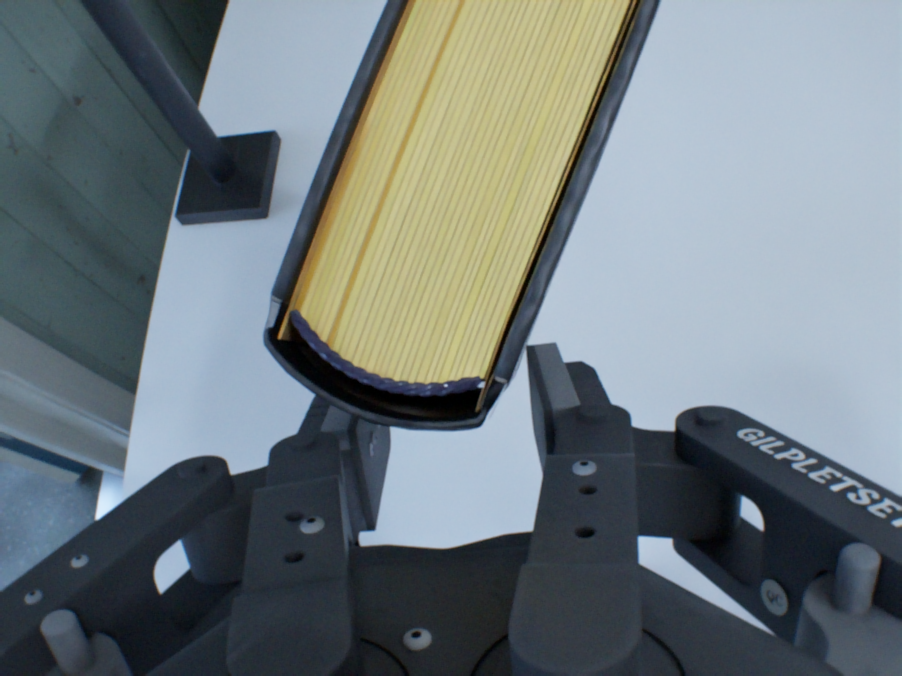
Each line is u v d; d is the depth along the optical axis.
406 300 0.097
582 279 0.372
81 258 0.872
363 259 0.098
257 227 0.413
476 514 0.335
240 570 0.113
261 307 0.392
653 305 0.361
